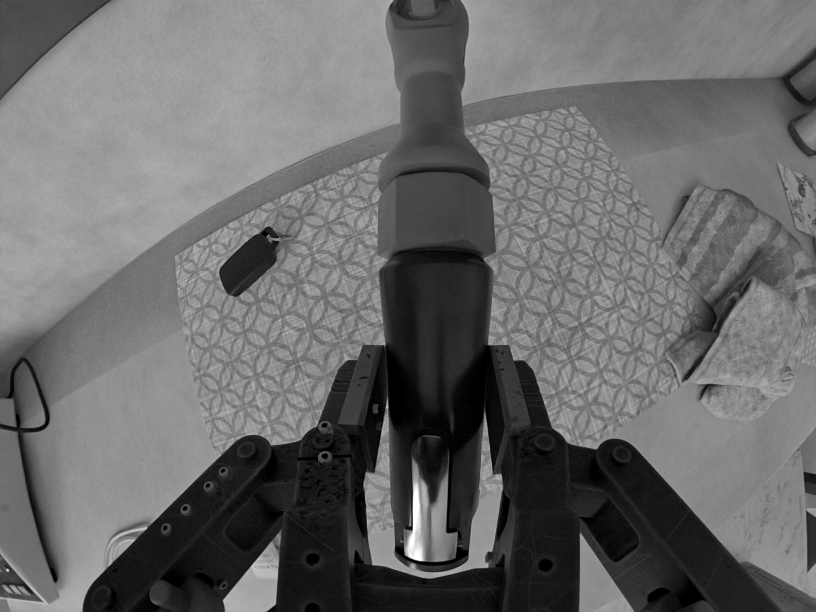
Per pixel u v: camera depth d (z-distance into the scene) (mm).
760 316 184
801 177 261
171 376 272
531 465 61
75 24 77
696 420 227
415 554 91
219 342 273
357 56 211
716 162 279
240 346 271
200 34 135
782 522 264
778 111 295
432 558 89
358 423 76
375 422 91
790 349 167
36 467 262
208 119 206
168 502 246
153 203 254
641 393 237
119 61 118
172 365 275
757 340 186
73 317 301
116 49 110
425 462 87
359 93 252
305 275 279
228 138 236
